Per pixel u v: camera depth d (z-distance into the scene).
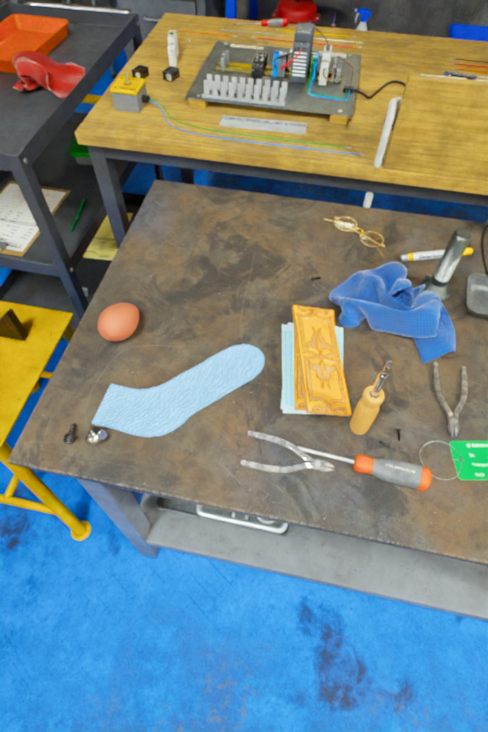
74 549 1.360
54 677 1.185
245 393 0.735
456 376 0.754
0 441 0.991
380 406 0.722
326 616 1.264
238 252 0.917
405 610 1.273
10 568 1.331
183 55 1.269
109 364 0.766
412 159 0.944
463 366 0.757
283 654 1.214
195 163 1.076
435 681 1.182
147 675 1.188
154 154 1.079
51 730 1.125
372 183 1.025
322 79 1.118
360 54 1.275
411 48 1.297
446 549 0.603
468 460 0.672
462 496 0.642
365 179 1.000
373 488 0.649
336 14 2.916
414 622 1.256
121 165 1.642
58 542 1.371
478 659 1.209
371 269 0.886
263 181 2.367
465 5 2.747
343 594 1.295
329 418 0.710
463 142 0.896
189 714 1.143
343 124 1.070
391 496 0.642
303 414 0.714
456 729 1.128
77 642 1.228
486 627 1.250
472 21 2.802
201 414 0.714
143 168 2.429
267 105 1.077
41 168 1.631
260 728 1.128
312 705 1.154
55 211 1.495
